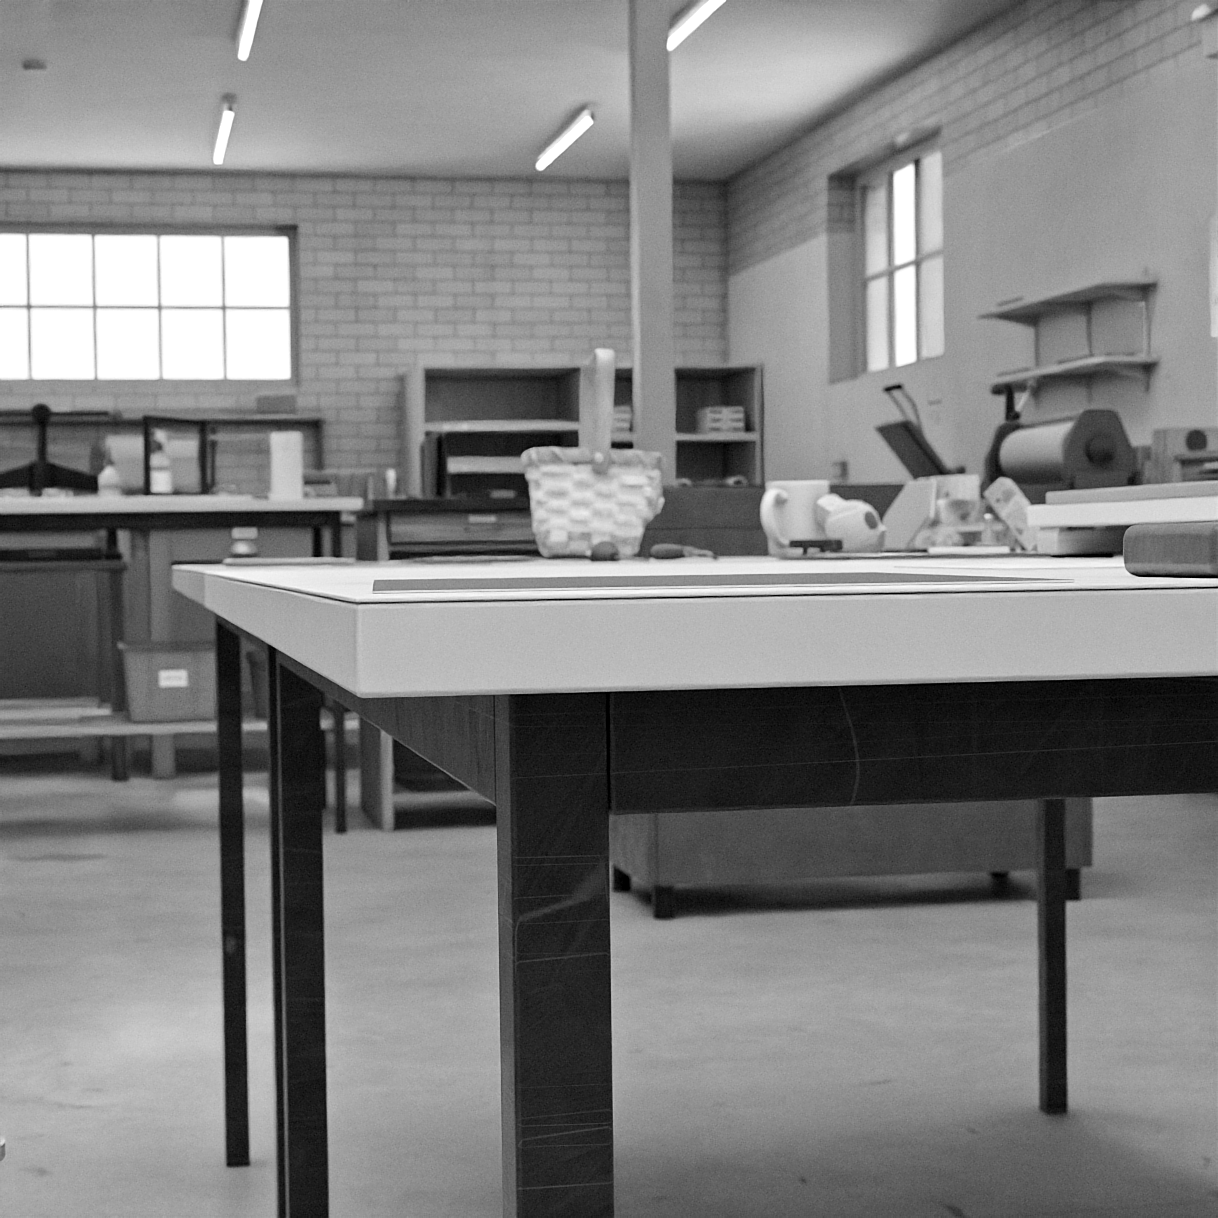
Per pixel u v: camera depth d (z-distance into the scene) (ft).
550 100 39.244
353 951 14.890
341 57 35.611
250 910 16.673
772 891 17.232
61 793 25.163
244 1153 9.688
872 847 16.226
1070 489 16.464
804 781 2.386
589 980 2.348
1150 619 2.279
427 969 14.208
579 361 47.482
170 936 15.581
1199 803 22.628
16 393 45.374
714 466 48.025
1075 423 16.429
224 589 4.821
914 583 2.347
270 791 6.203
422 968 14.245
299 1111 5.791
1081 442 16.433
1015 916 15.911
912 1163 9.583
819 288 41.767
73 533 28.566
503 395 47.156
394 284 46.729
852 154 39.754
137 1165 9.727
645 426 27.521
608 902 2.351
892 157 39.363
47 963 14.610
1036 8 31.731
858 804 2.399
